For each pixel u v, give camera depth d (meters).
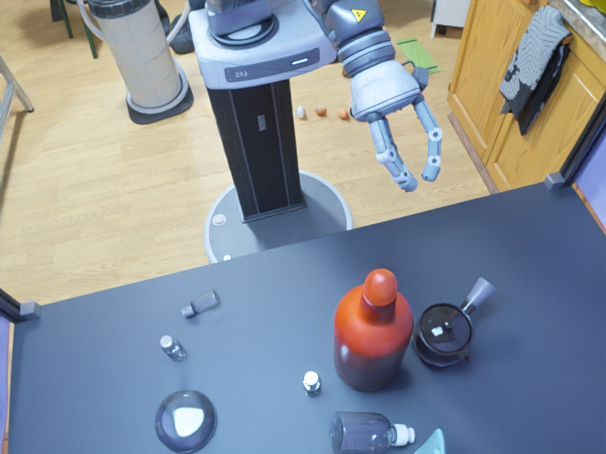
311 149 2.065
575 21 1.084
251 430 0.740
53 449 0.734
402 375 0.775
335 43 0.482
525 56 1.281
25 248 1.866
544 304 0.826
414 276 0.875
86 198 1.993
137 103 2.219
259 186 1.455
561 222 0.920
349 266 0.895
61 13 2.822
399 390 0.761
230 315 0.854
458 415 0.732
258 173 1.404
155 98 2.172
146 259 1.802
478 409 0.735
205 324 0.847
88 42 2.481
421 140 2.058
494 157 1.708
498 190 1.841
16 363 0.821
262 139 1.291
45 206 1.984
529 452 0.692
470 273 0.871
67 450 0.733
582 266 0.863
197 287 0.890
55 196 2.011
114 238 1.866
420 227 0.934
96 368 0.810
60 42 2.694
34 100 2.401
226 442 0.731
